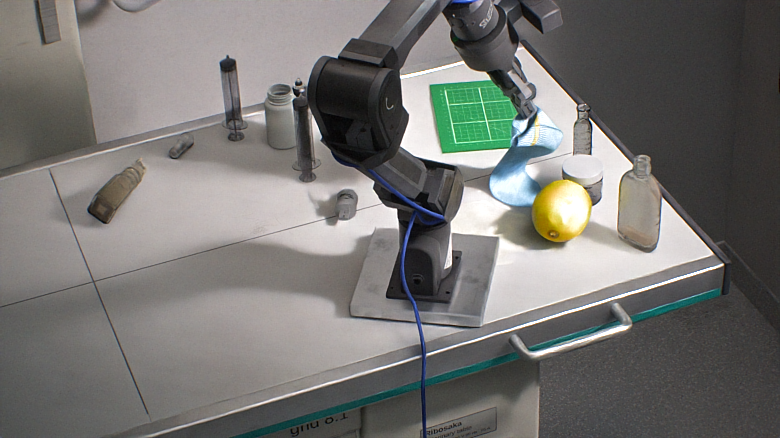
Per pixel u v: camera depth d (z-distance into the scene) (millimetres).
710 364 3125
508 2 2016
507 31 2002
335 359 1972
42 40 2306
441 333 2003
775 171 3049
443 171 1931
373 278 2061
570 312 2025
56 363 1982
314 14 2649
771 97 2991
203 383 1945
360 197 2234
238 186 2265
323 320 2031
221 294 2078
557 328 2030
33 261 2147
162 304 2066
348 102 1714
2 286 2107
